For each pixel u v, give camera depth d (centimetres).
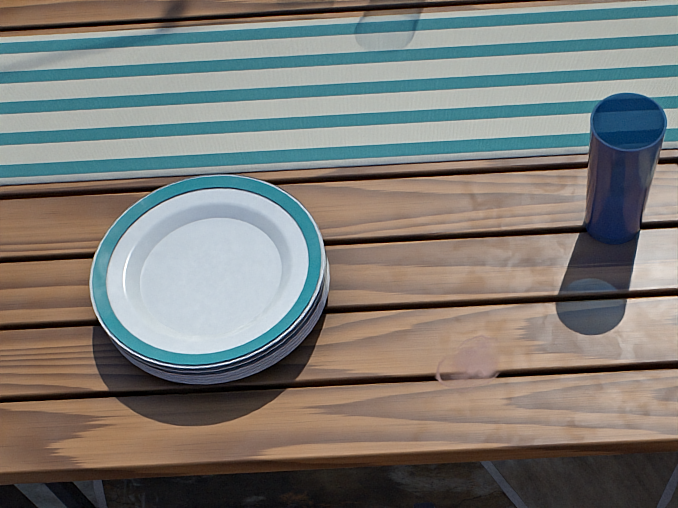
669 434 102.2
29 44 127.2
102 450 103.7
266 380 106.4
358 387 105.7
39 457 103.7
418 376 106.2
